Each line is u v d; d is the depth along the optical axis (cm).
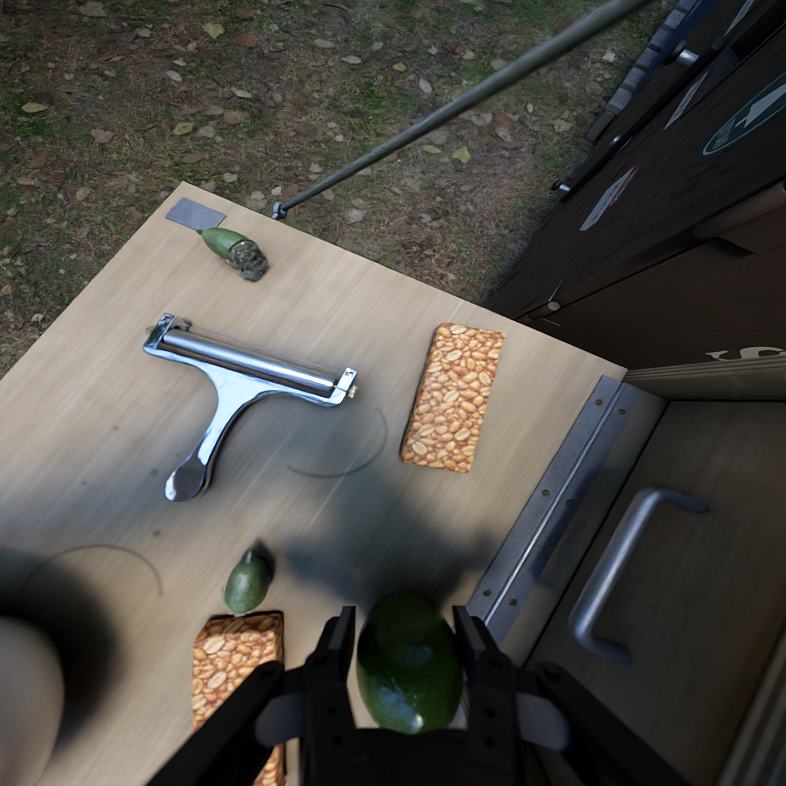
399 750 6.8
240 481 15.4
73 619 14.2
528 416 17.1
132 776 13.8
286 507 15.5
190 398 15.6
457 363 15.6
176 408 15.5
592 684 12.6
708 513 12.8
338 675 9.1
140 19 92.3
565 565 16.5
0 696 10.2
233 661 13.3
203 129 90.6
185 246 16.4
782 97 20.4
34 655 11.7
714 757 9.0
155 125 89.2
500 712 7.3
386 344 16.8
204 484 14.6
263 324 16.3
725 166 21.4
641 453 17.5
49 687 11.5
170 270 16.2
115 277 15.9
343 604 15.3
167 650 14.4
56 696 11.6
